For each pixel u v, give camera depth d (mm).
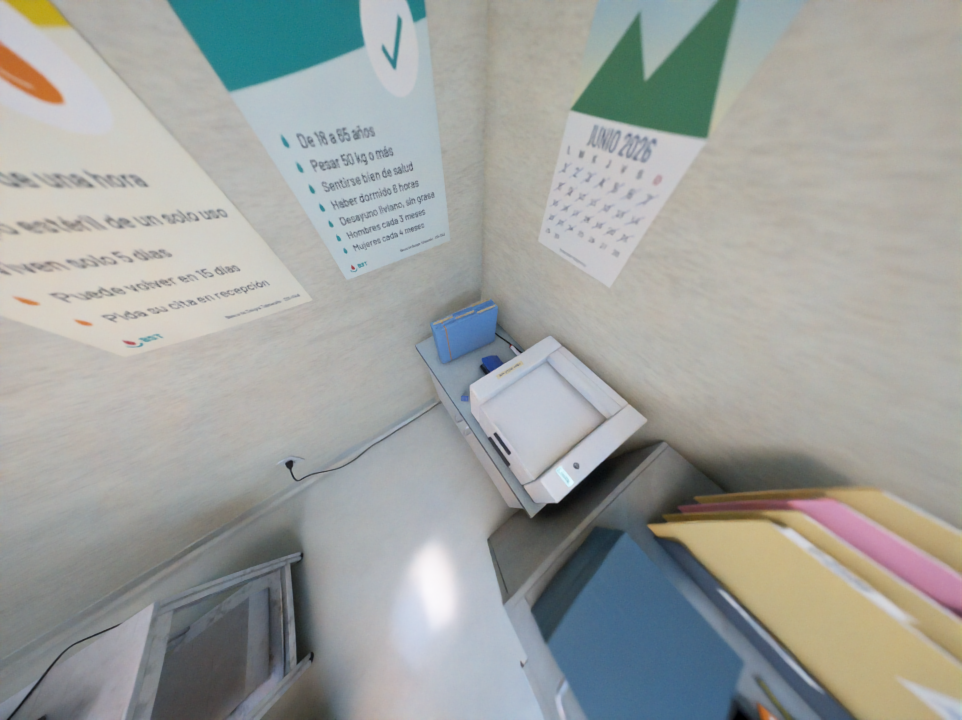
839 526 368
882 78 290
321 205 596
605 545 467
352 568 1309
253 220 555
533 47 509
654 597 411
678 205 423
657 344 564
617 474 688
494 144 687
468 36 563
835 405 406
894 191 305
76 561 1011
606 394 693
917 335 335
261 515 1458
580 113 481
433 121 613
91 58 396
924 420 365
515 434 677
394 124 575
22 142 414
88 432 703
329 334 860
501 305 1087
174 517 1109
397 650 1156
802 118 320
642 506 583
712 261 422
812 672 431
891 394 369
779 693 457
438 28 531
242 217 542
